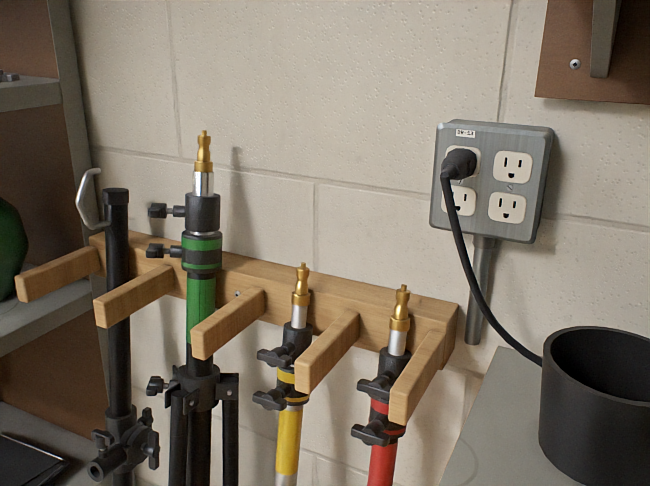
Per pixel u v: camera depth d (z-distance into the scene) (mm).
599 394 414
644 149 516
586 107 526
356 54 609
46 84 750
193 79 715
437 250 639
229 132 716
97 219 862
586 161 541
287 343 656
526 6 522
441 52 569
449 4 551
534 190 528
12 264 819
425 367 549
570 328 500
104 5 740
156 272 738
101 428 1039
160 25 711
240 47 670
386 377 597
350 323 626
